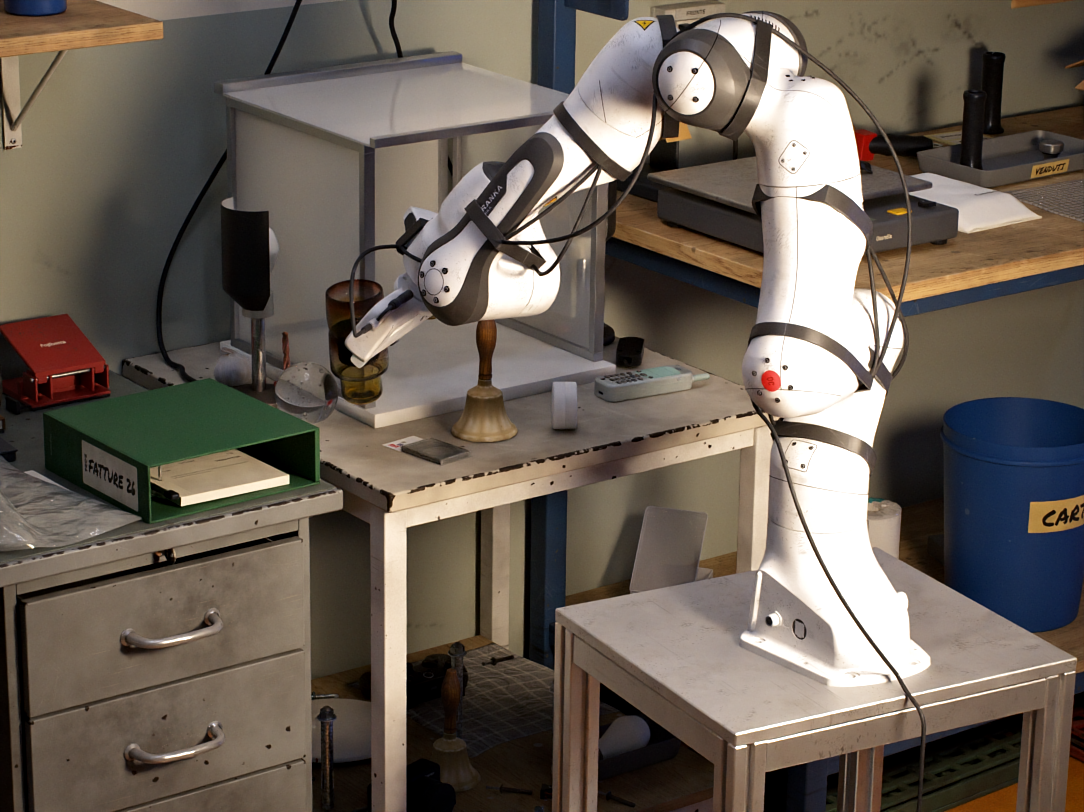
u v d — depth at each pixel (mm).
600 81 3168
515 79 3882
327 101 3731
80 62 3720
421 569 4280
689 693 3103
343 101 3732
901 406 4803
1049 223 4041
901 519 4773
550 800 3818
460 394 3689
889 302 3217
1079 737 4469
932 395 4841
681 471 4543
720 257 3844
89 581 3631
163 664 3349
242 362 3748
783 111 3063
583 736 3360
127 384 3766
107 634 3291
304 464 3419
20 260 3744
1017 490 4228
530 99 3764
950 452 4293
